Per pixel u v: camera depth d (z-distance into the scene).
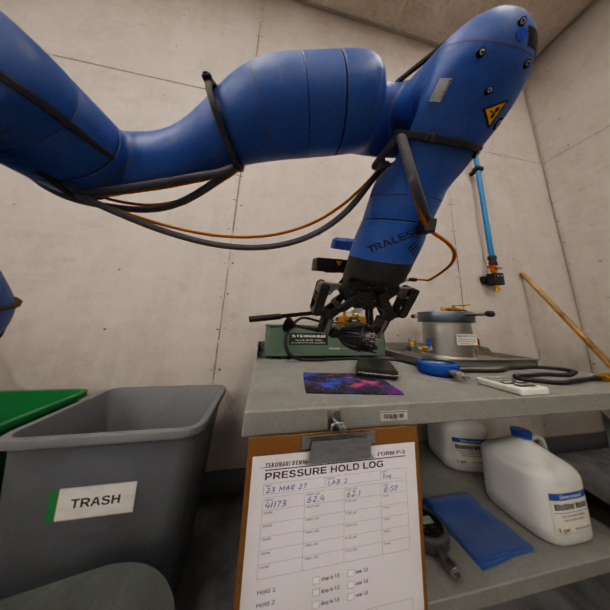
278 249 0.927
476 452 0.645
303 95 0.130
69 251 0.766
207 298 0.827
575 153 1.277
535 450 0.504
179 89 0.997
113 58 0.962
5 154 0.127
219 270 0.858
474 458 0.642
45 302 0.720
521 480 0.477
